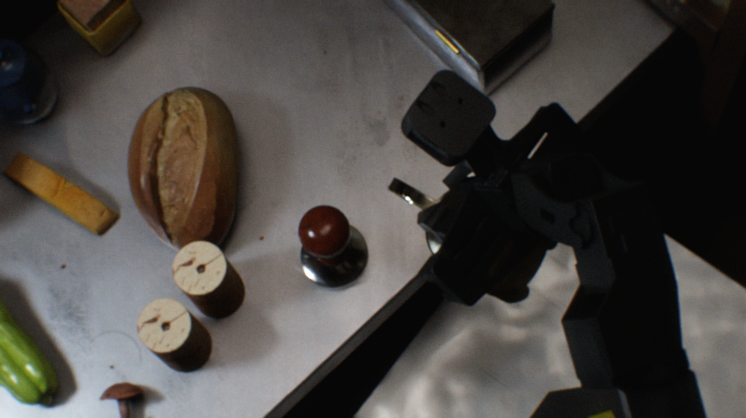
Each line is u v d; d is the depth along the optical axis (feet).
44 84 3.899
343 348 3.753
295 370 3.729
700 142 4.395
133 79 4.053
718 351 4.186
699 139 4.384
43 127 4.035
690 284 4.261
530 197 2.782
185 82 4.032
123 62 4.074
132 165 3.730
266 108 3.979
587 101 3.885
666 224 5.276
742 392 4.138
